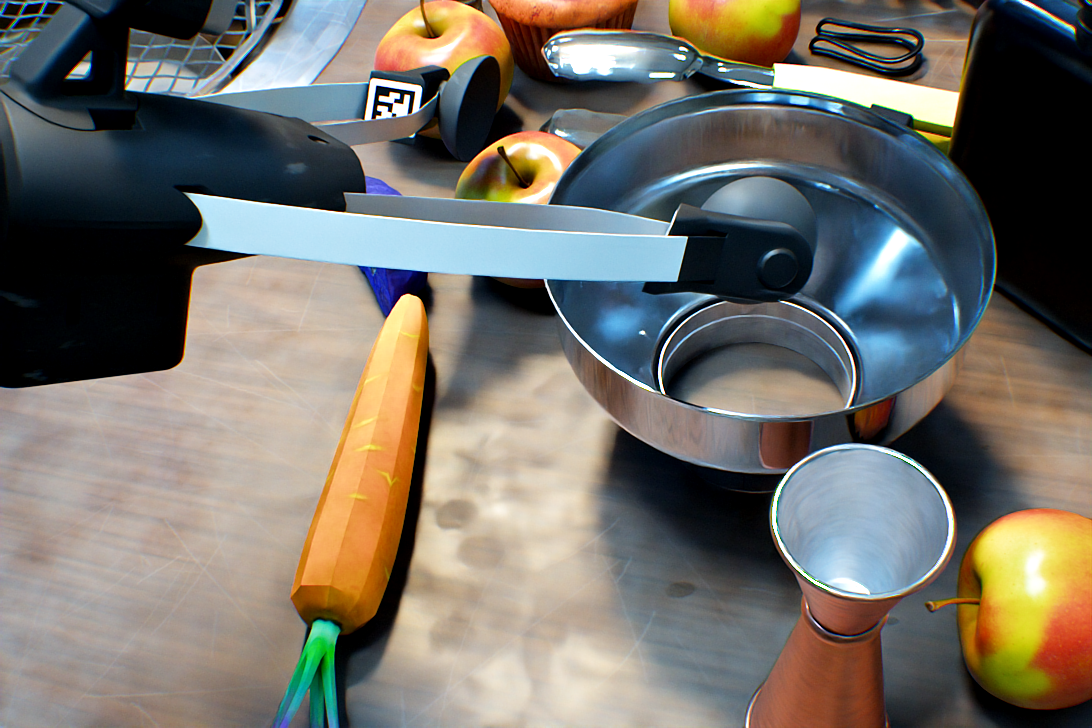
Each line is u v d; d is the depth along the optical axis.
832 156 0.480
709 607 0.446
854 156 0.474
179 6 0.300
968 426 0.486
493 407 0.507
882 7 0.650
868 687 0.366
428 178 0.591
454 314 0.539
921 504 0.329
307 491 0.488
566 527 0.471
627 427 0.417
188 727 0.430
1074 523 0.392
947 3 0.650
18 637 0.455
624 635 0.442
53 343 0.316
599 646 0.440
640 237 0.357
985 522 0.459
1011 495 0.466
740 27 0.577
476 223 0.369
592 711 0.425
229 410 0.515
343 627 0.434
